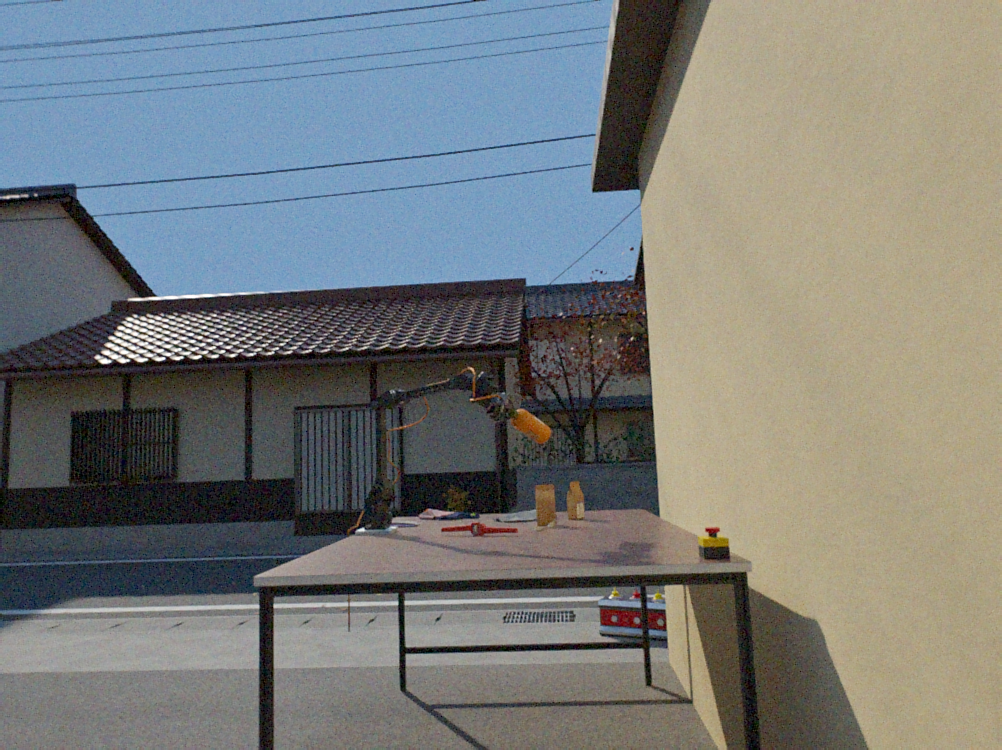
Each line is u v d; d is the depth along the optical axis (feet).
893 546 4.106
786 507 5.981
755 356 6.678
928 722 3.801
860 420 4.468
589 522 10.036
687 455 10.303
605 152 13.821
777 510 6.228
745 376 7.051
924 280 3.636
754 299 6.625
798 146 5.319
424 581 6.107
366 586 6.129
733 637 8.042
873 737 4.492
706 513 9.182
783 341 5.862
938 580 3.635
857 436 4.522
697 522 9.797
